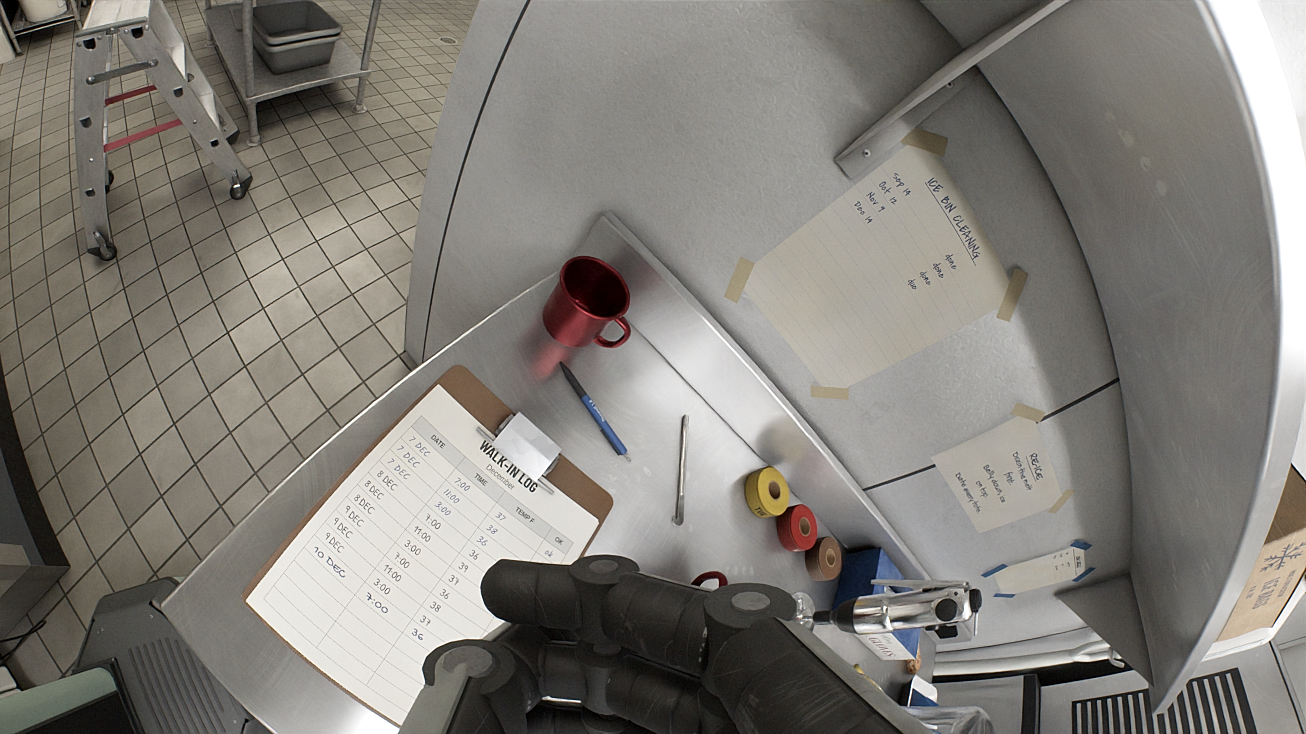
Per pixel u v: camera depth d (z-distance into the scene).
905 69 0.234
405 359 1.115
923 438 0.435
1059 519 0.360
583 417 0.429
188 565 0.427
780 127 0.327
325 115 1.227
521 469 0.351
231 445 0.645
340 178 1.187
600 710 0.066
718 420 0.553
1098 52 0.061
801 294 0.416
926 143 0.261
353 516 0.241
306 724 0.131
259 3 0.753
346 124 1.290
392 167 1.373
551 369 0.433
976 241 0.282
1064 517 0.353
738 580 0.440
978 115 0.221
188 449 0.542
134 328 0.483
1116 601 0.285
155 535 0.385
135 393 0.451
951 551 0.509
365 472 0.264
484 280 0.689
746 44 0.289
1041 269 0.255
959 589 0.258
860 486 0.535
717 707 0.053
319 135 1.176
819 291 0.403
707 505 0.470
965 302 0.319
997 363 0.331
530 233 0.565
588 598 0.069
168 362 0.558
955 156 0.255
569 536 0.349
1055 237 0.232
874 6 0.212
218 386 0.666
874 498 0.534
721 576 0.359
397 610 0.227
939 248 0.308
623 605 0.065
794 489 0.571
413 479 0.288
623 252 0.475
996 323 0.312
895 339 0.385
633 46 0.335
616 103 0.386
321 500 0.230
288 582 0.180
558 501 0.361
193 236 0.694
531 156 0.481
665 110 0.368
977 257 0.289
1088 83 0.082
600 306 0.487
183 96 0.414
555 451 0.368
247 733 0.252
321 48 0.961
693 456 0.495
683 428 0.501
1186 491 0.109
